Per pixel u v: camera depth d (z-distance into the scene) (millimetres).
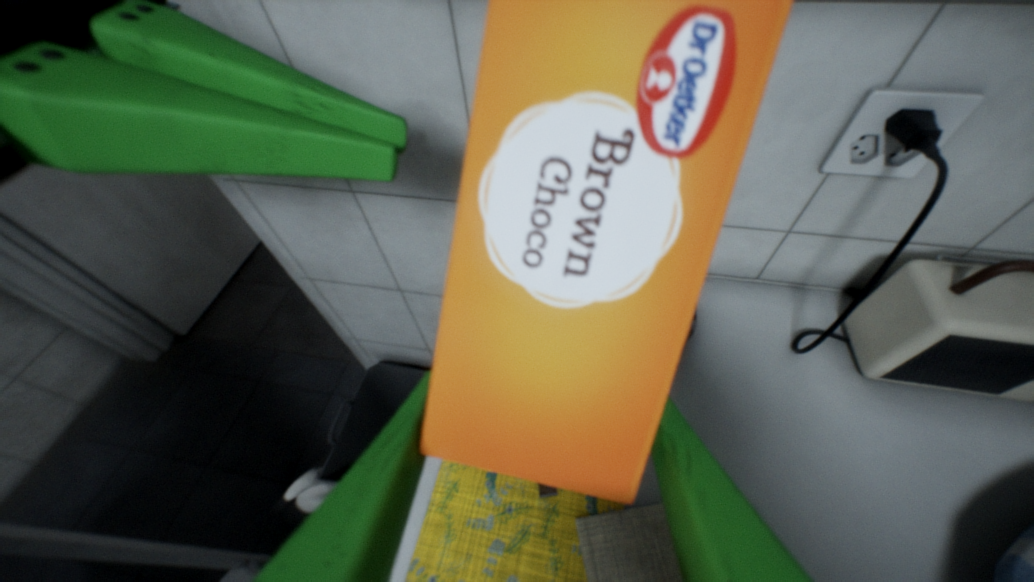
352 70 441
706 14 79
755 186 460
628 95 84
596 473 105
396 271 738
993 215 434
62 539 640
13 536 580
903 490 409
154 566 1157
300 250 743
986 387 437
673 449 97
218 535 1197
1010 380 419
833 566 374
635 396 99
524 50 84
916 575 367
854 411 460
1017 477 412
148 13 136
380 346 1023
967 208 433
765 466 429
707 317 546
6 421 1268
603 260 92
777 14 78
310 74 455
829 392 475
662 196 88
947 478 414
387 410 1160
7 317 1243
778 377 489
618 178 88
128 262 1402
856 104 373
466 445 107
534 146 88
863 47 338
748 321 540
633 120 85
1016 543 341
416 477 108
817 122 392
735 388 483
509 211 92
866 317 476
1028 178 396
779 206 475
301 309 1701
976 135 375
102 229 1316
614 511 403
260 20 417
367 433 1061
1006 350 384
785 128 402
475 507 416
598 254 92
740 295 566
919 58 336
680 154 86
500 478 432
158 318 1532
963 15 310
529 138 88
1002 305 382
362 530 82
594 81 84
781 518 399
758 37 79
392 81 443
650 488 421
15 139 108
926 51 332
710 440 448
